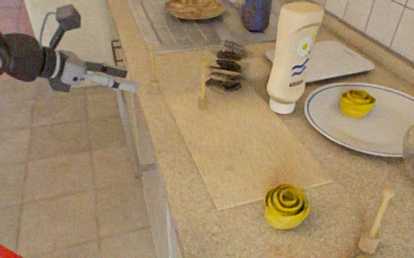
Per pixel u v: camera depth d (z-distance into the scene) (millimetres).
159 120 748
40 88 2553
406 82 898
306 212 537
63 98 2466
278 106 765
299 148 684
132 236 1620
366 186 619
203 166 637
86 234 1625
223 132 716
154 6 1276
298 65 716
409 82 891
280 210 534
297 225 546
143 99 809
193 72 914
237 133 715
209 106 787
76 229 1645
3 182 1859
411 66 885
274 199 544
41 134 2161
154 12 1233
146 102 800
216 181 609
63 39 2377
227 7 1295
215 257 503
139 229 1649
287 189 552
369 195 603
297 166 645
